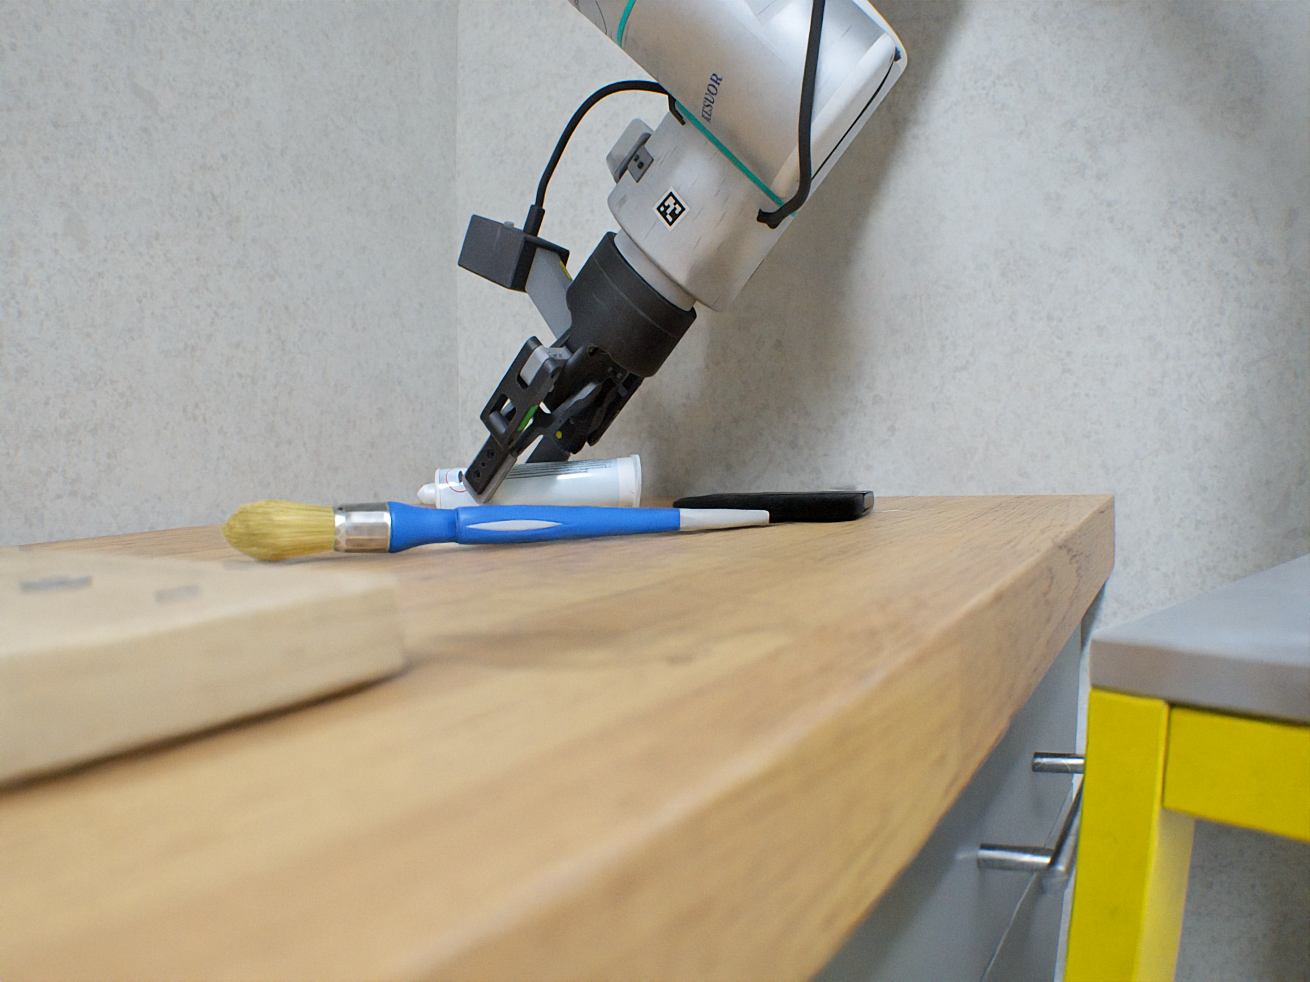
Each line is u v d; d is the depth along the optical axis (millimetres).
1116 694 289
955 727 248
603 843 116
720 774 140
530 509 472
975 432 721
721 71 475
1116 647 288
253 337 770
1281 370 588
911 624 240
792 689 185
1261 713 240
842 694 180
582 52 892
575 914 107
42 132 584
